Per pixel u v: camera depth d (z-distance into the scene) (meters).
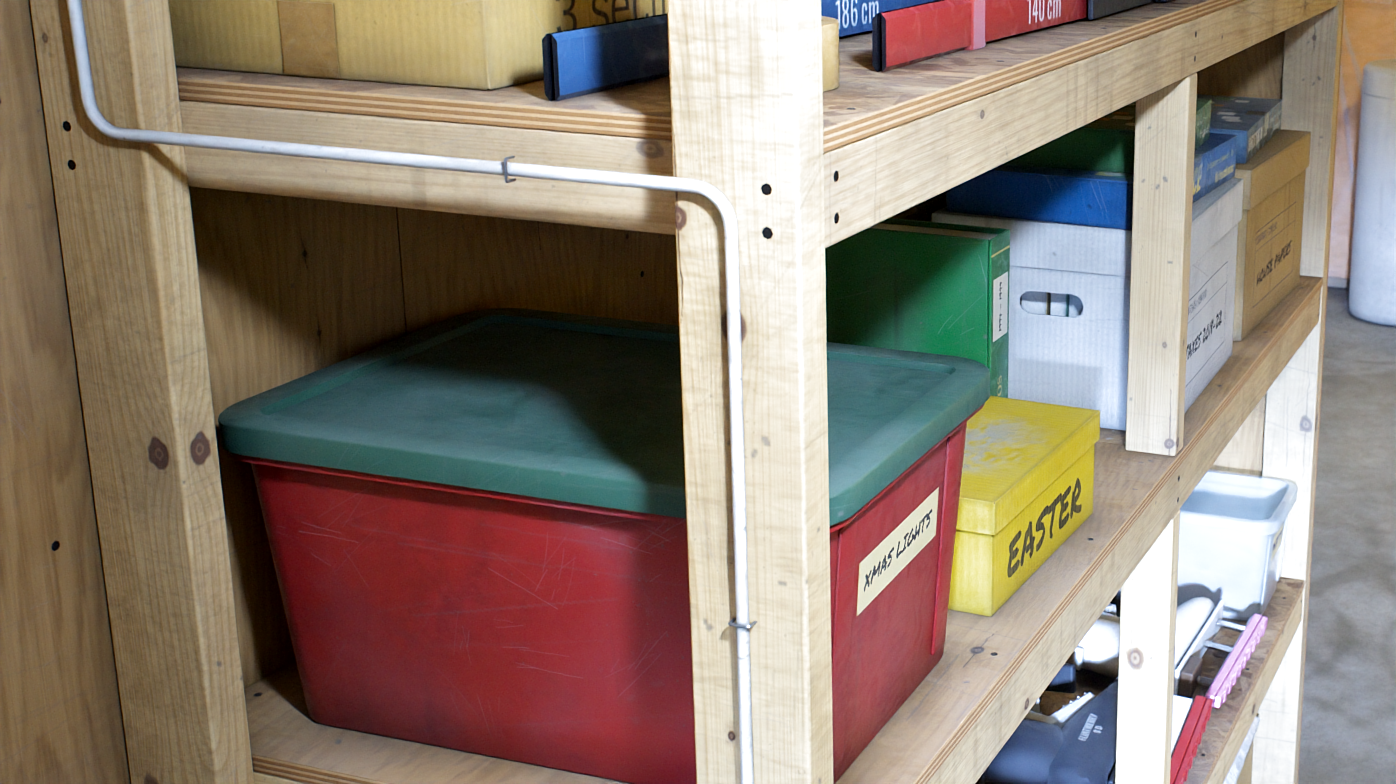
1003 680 1.584
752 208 1.113
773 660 1.191
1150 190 2.065
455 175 1.221
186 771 1.386
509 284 1.824
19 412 1.279
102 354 1.308
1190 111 2.037
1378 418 6.156
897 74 1.382
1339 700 4.136
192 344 1.310
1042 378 2.240
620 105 1.199
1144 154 2.056
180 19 1.312
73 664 1.347
